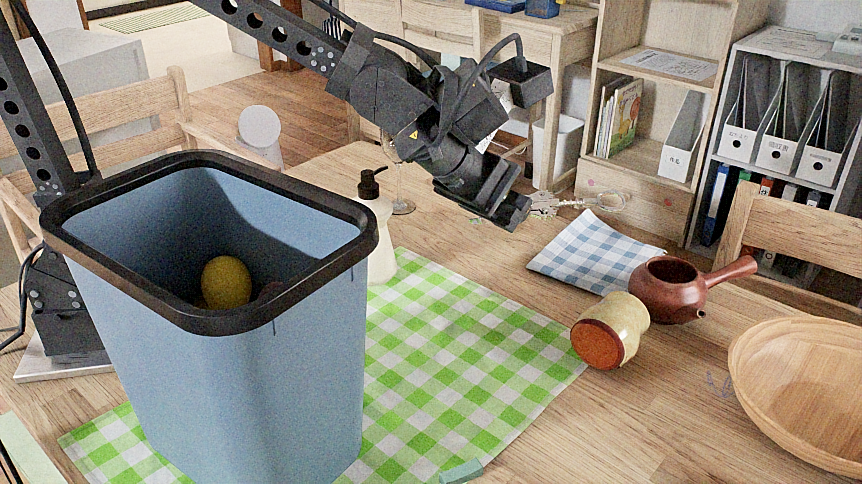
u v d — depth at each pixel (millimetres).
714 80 2179
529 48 2299
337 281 549
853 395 788
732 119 2180
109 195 639
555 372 838
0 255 1828
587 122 2474
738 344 792
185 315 465
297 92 3851
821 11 2105
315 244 650
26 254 1446
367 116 692
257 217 692
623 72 2295
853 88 2104
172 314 475
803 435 738
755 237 1067
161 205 693
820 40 2036
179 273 733
